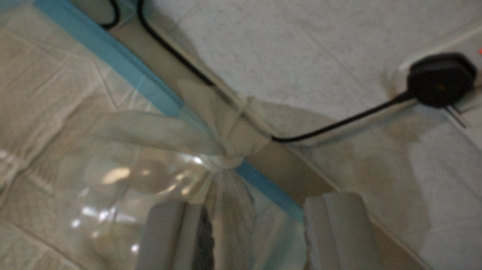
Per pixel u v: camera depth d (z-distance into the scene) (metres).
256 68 0.623
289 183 0.659
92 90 0.538
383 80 0.569
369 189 0.692
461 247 0.704
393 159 0.641
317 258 0.093
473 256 0.707
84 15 0.565
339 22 0.541
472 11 0.483
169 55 0.628
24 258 0.441
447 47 0.483
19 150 0.467
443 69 0.471
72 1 0.578
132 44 0.603
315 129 0.655
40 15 0.529
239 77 0.642
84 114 0.522
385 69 0.559
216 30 0.606
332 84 0.598
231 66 0.635
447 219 0.677
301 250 0.617
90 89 0.537
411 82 0.493
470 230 0.676
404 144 0.619
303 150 0.688
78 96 0.525
